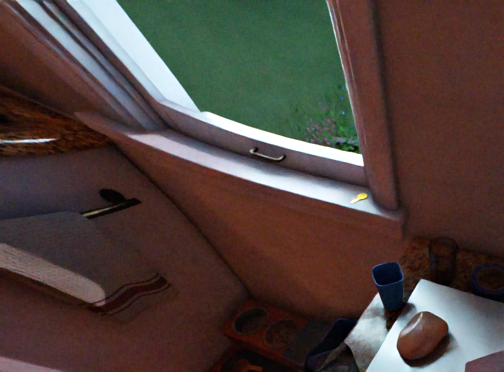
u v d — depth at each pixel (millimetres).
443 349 610
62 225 1108
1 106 1152
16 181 1110
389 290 655
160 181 1247
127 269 1203
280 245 1238
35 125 1125
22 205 1121
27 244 1085
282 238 1193
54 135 1120
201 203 1246
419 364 593
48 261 1108
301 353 1427
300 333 1489
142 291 1267
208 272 1513
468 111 593
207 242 1468
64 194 1153
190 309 1494
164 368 1492
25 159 1112
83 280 1154
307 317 1685
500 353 456
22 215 1125
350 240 1028
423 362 595
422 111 628
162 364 1479
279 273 1426
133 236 1263
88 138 1148
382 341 675
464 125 614
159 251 1330
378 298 748
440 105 606
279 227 1146
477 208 737
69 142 1129
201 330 1573
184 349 1533
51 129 1125
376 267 673
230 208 1187
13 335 1186
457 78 565
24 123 1123
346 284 1253
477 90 565
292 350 1438
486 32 515
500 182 668
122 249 1186
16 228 1074
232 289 1653
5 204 1109
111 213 1215
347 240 1035
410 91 612
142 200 1258
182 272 1417
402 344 594
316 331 1495
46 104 1179
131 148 1164
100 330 1287
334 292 1346
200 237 1437
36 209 1133
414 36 555
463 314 659
